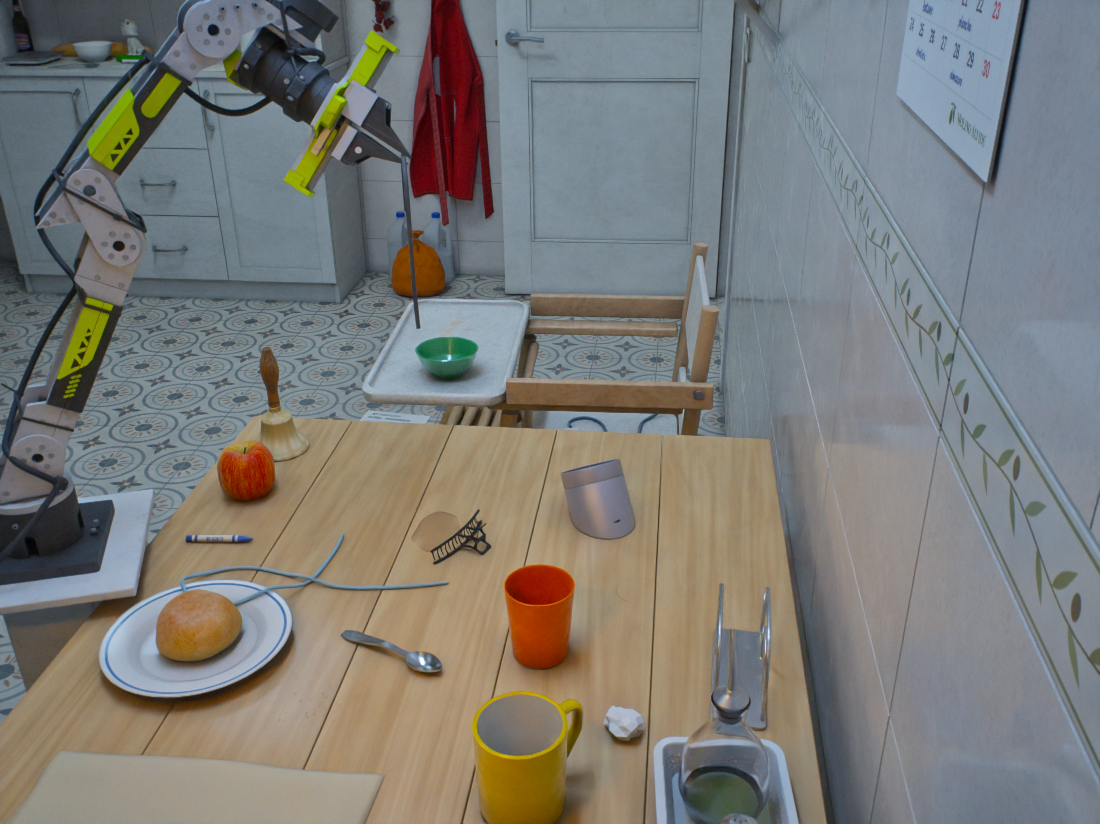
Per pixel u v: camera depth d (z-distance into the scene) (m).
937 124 0.734
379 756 0.992
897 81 0.897
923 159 0.790
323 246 4.093
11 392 3.490
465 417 3.210
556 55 3.845
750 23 2.858
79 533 1.239
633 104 3.914
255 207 4.060
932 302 0.743
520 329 1.913
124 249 1.117
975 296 0.640
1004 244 0.589
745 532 1.332
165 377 3.589
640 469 1.478
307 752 0.997
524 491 1.427
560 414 2.060
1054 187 0.515
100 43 4.117
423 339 1.906
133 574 1.200
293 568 1.269
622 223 4.123
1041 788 0.497
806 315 1.426
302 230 4.081
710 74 3.834
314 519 1.367
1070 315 0.487
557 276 4.232
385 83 4.196
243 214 4.079
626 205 4.089
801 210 1.532
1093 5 0.476
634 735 1.009
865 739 0.910
